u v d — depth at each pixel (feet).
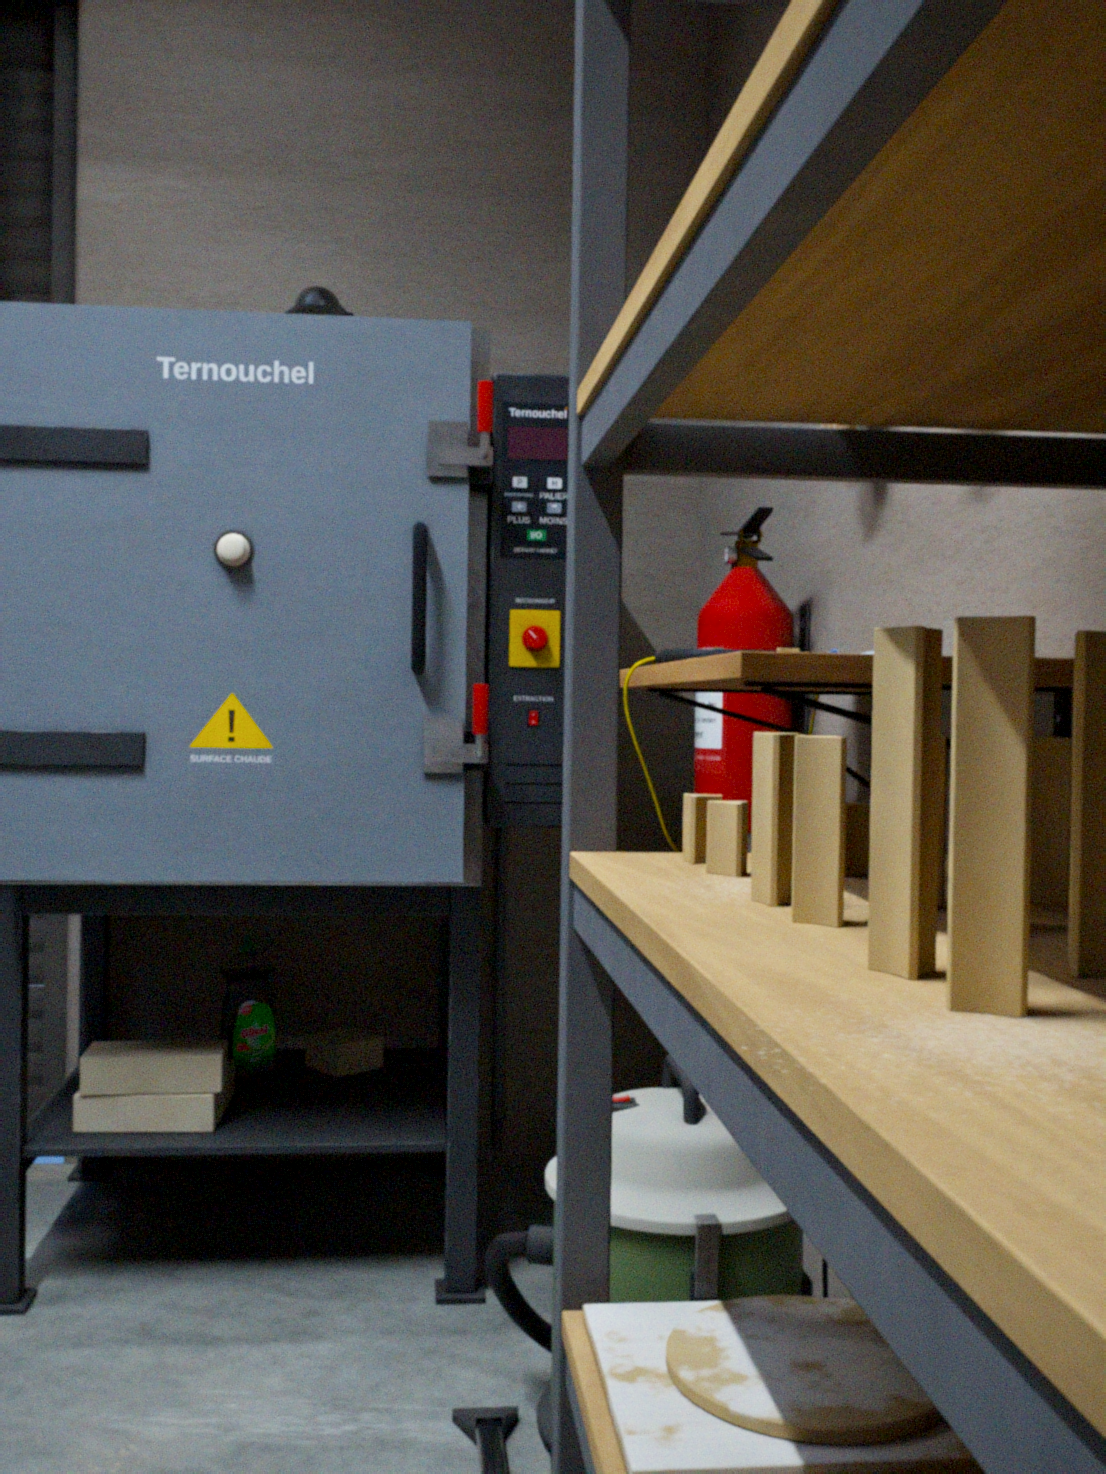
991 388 3.247
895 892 2.004
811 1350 3.243
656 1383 3.156
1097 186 1.996
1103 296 2.520
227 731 7.014
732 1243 5.448
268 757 7.037
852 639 6.614
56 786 6.941
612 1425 3.055
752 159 1.843
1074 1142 1.236
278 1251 8.254
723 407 3.499
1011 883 1.739
